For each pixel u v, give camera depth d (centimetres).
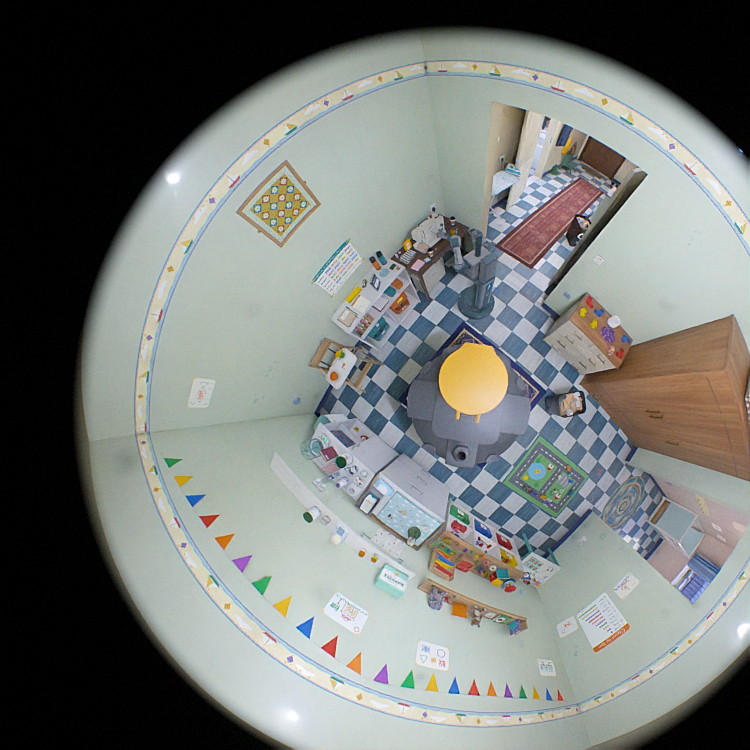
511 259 247.7
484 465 267.0
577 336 178.8
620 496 261.8
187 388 64.0
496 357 134.9
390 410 268.1
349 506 174.3
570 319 168.6
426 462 270.3
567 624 137.3
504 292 252.0
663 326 118.4
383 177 90.3
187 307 41.8
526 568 221.7
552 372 256.3
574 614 143.1
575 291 179.7
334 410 271.8
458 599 134.3
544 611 177.4
